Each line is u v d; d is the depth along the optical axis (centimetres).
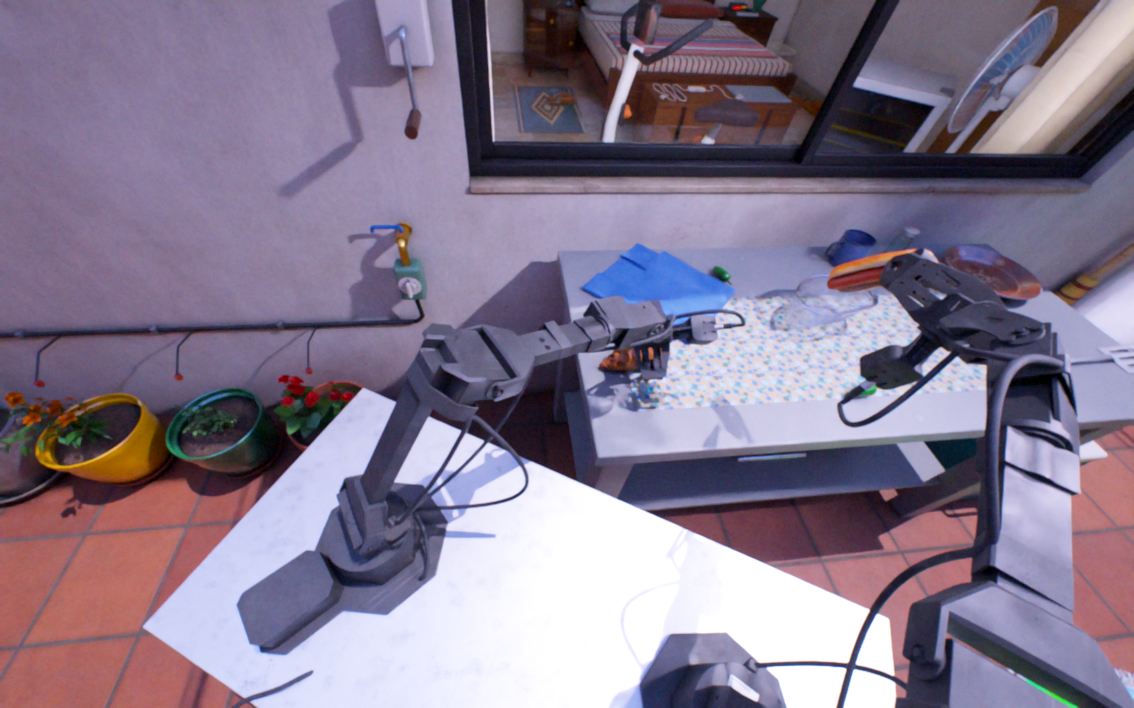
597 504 73.4
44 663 108.0
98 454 124.4
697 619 62.8
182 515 133.4
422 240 108.7
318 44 74.5
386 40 70.5
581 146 100.2
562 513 72.0
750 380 84.5
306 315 125.0
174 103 79.3
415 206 101.0
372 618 60.6
